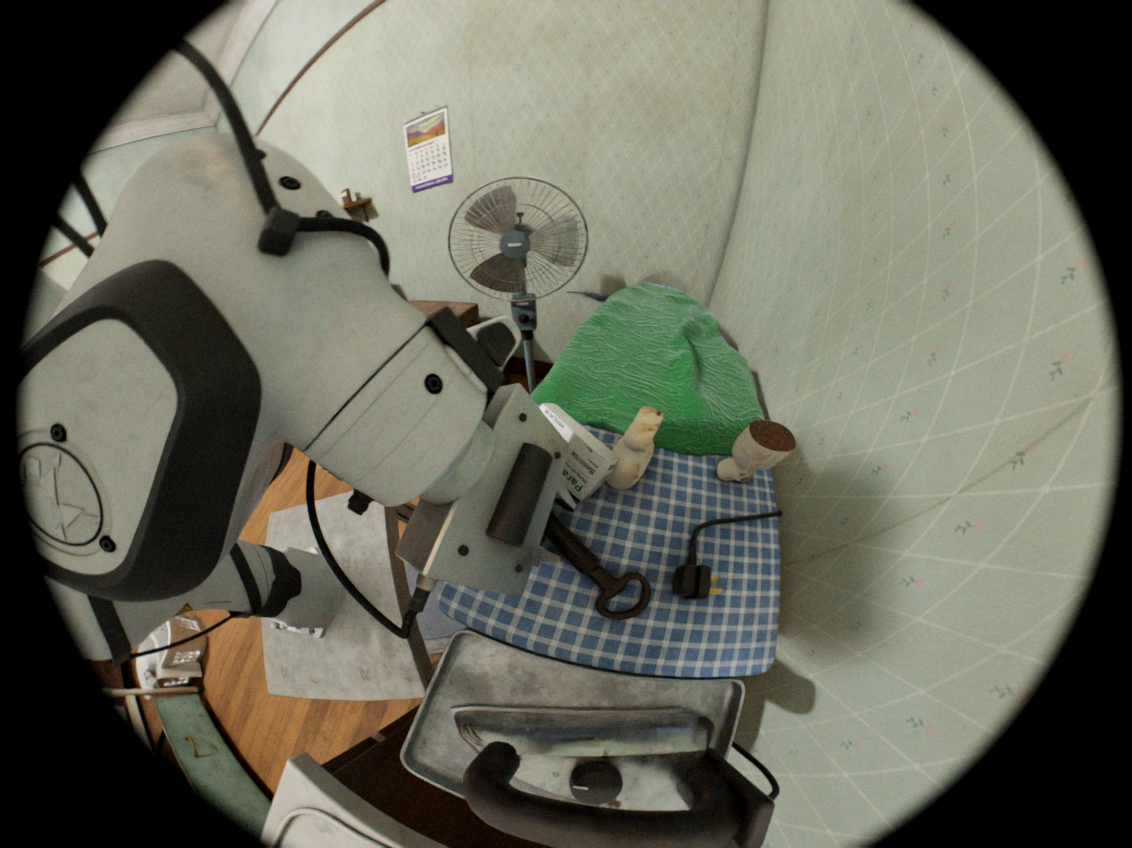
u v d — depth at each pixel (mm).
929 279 74
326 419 57
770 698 112
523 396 171
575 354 435
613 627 166
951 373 66
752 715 110
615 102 441
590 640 158
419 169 749
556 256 645
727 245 765
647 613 174
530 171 743
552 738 79
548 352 1533
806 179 232
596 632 163
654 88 359
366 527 347
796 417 332
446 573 96
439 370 88
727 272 770
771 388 433
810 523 231
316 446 59
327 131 460
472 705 111
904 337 121
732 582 186
